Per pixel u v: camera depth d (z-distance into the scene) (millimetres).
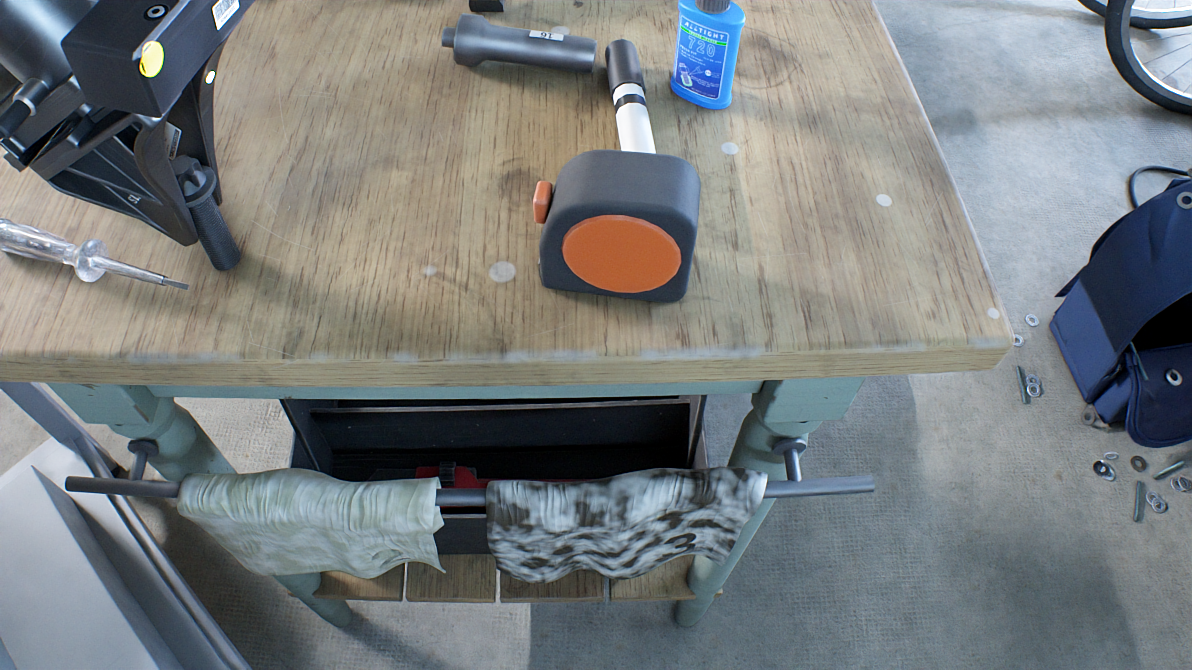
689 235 347
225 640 913
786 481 537
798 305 388
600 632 1042
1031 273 1378
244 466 1200
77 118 336
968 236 411
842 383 482
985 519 1107
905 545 1093
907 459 1174
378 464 1003
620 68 469
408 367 381
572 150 456
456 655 1027
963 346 373
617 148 456
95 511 998
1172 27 1803
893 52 507
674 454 1002
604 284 382
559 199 356
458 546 906
